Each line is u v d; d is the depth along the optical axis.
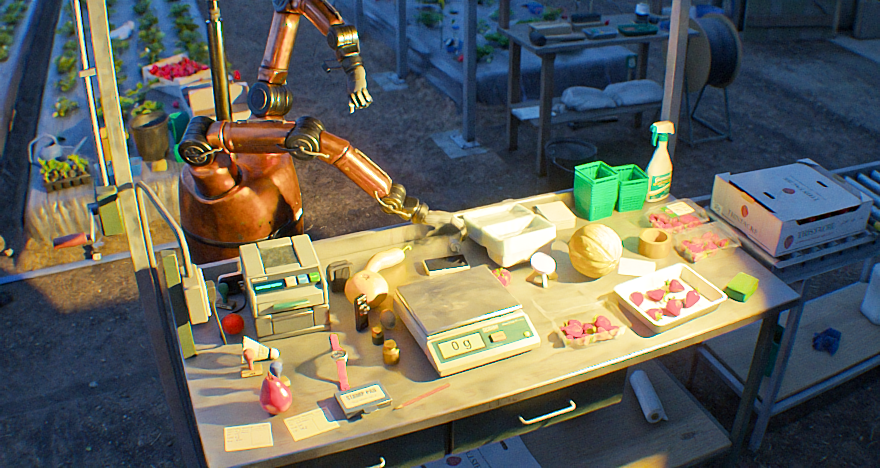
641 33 4.552
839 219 2.436
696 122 5.469
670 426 2.575
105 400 3.023
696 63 4.918
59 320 3.467
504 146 5.084
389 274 2.293
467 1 4.666
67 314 3.512
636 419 2.610
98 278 3.779
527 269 2.317
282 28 2.449
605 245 2.198
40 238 3.850
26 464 2.676
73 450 2.767
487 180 4.680
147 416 2.959
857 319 3.113
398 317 2.120
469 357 1.927
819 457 2.752
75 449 2.773
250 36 7.138
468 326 1.986
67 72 5.358
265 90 2.488
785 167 2.683
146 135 4.125
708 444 2.493
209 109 4.500
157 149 4.198
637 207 2.610
